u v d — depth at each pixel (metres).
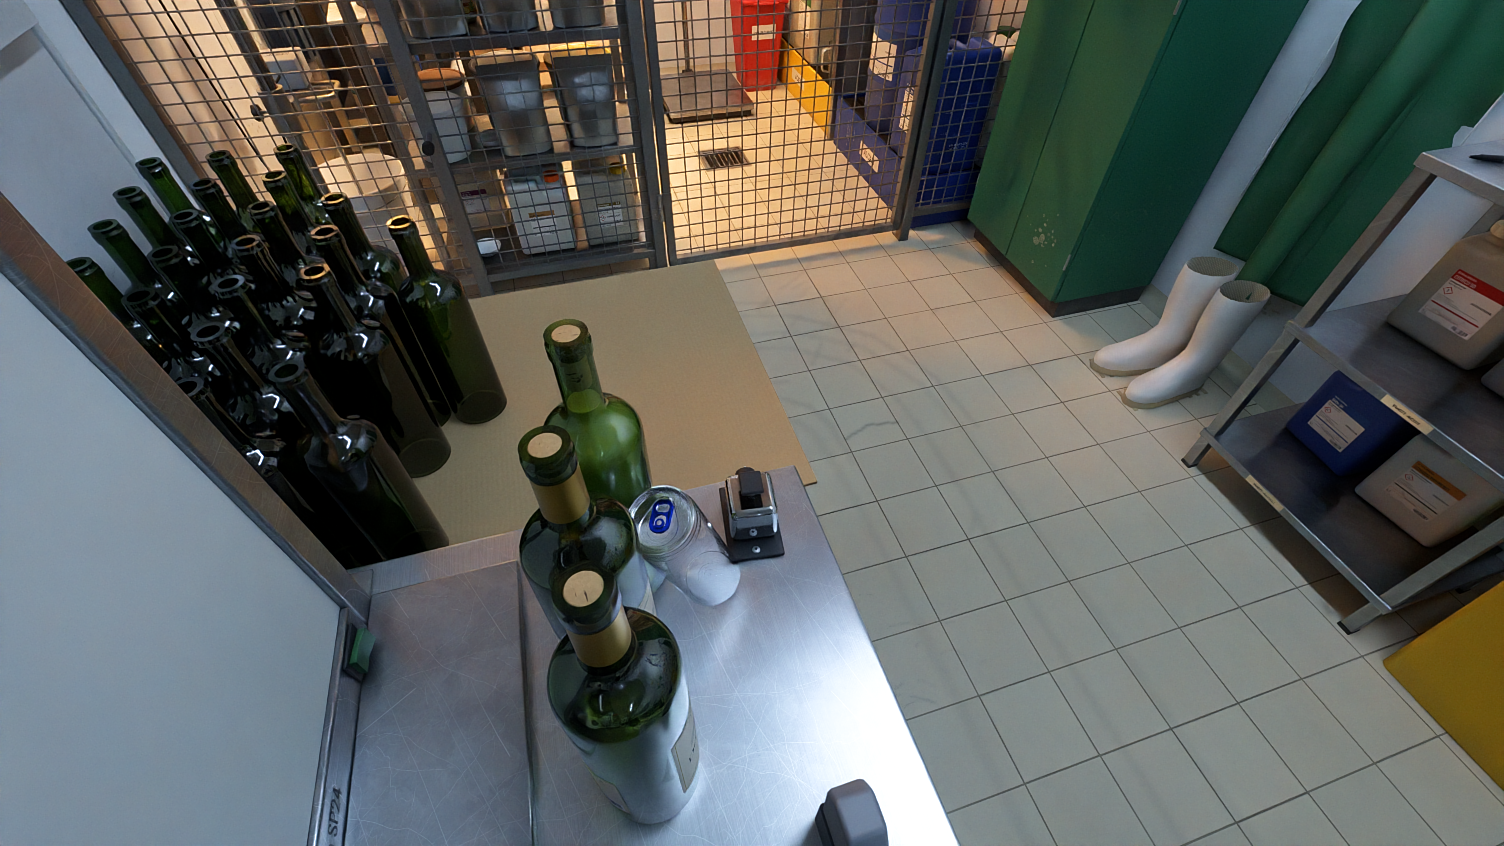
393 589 0.592
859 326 2.262
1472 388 1.345
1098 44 1.818
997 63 2.317
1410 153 1.568
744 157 3.123
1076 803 1.269
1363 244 1.324
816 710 0.539
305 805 0.435
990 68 2.322
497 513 0.812
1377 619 1.546
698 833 0.478
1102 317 2.322
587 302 1.108
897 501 1.756
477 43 1.767
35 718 0.266
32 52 0.729
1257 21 1.669
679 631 0.584
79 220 0.745
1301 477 1.659
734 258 2.535
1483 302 1.320
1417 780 1.308
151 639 0.335
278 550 0.468
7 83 0.686
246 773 0.384
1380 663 1.472
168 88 1.773
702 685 0.552
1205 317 1.857
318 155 2.762
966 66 2.287
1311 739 1.358
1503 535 1.205
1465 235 1.445
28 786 0.257
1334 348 1.425
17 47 0.709
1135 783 1.295
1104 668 1.453
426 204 1.991
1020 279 2.439
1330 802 1.279
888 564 1.623
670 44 3.691
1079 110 1.932
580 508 0.373
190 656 0.359
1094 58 1.841
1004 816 1.252
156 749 0.323
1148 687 1.426
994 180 2.384
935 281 2.454
